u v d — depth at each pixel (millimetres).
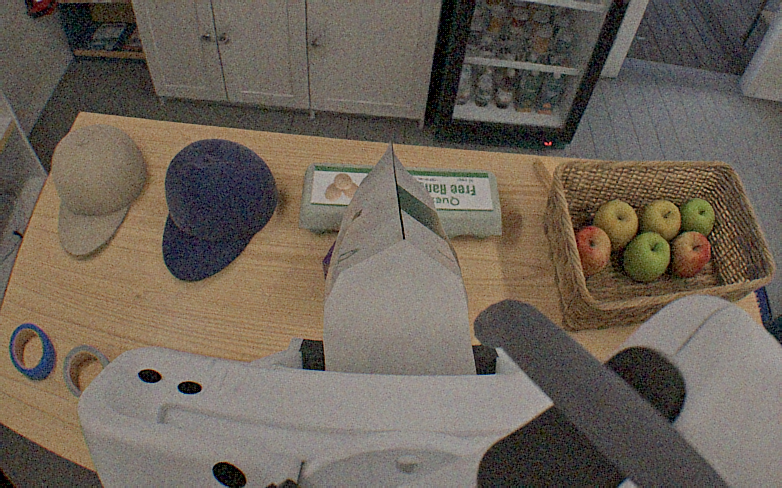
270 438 116
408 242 175
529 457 58
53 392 489
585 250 751
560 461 54
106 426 85
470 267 788
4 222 1521
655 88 2924
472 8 1830
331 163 798
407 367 181
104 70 2378
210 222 691
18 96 1873
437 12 1957
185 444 88
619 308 633
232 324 655
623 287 788
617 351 67
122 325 605
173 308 648
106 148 702
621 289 782
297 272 734
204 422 116
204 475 86
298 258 751
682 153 2587
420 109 2319
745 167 2588
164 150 838
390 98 2279
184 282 682
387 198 237
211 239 713
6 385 457
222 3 1879
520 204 884
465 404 143
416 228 201
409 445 100
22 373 485
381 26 2006
